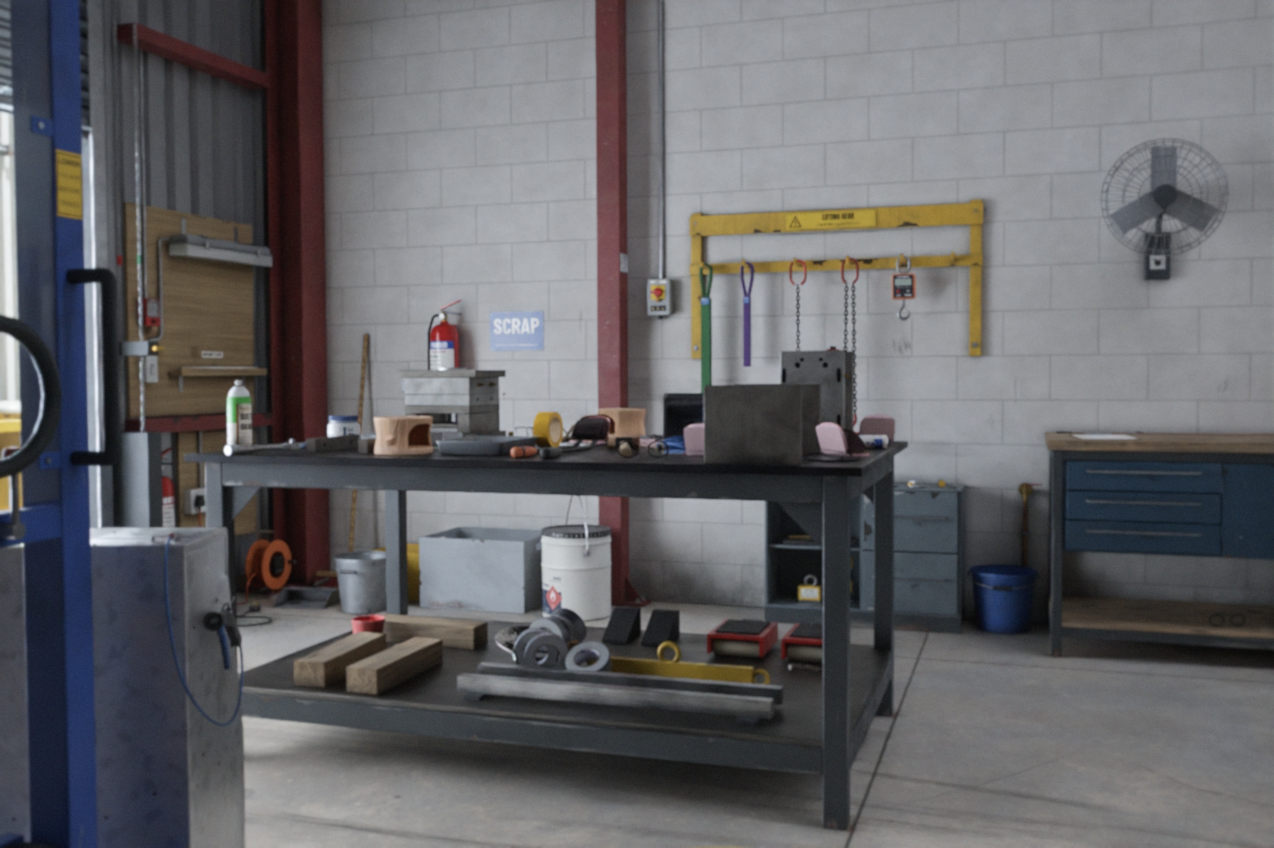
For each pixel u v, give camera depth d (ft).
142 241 17.942
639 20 19.012
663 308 18.814
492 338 20.018
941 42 17.566
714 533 18.936
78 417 6.031
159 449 17.188
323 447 11.609
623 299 18.859
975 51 17.421
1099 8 16.872
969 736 12.022
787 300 18.429
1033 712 12.859
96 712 6.765
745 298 18.231
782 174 18.381
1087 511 15.126
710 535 18.958
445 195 20.204
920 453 17.882
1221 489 14.621
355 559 19.067
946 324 17.693
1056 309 17.201
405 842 9.367
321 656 11.504
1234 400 16.515
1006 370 17.450
